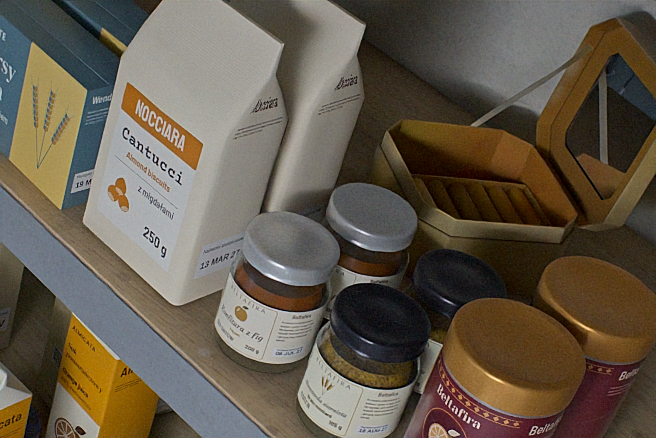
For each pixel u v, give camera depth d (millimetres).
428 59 1272
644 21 1116
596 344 810
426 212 991
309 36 906
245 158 869
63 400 1321
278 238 863
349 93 913
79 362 1287
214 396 867
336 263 862
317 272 849
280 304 859
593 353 813
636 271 1110
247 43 846
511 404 750
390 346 809
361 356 834
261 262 847
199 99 852
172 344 887
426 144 1096
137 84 880
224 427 868
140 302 909
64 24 974
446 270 887
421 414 797
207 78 852
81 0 1009
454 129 1094
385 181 1043
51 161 957
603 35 1078
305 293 869
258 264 851
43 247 951
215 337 902
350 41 890
